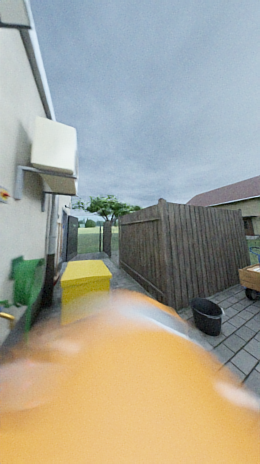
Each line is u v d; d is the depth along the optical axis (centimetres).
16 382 24.2
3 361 72.7
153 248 155.5
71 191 141.3
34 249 118.5
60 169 90.4
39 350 6.4
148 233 168.3
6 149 70.8
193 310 111.4
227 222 199.0
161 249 134.6
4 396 22.2
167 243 136.2
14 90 76.7
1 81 64.7
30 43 86.6
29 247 106.9
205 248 162.7
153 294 152.3
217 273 166.4
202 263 155.5
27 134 96.1
